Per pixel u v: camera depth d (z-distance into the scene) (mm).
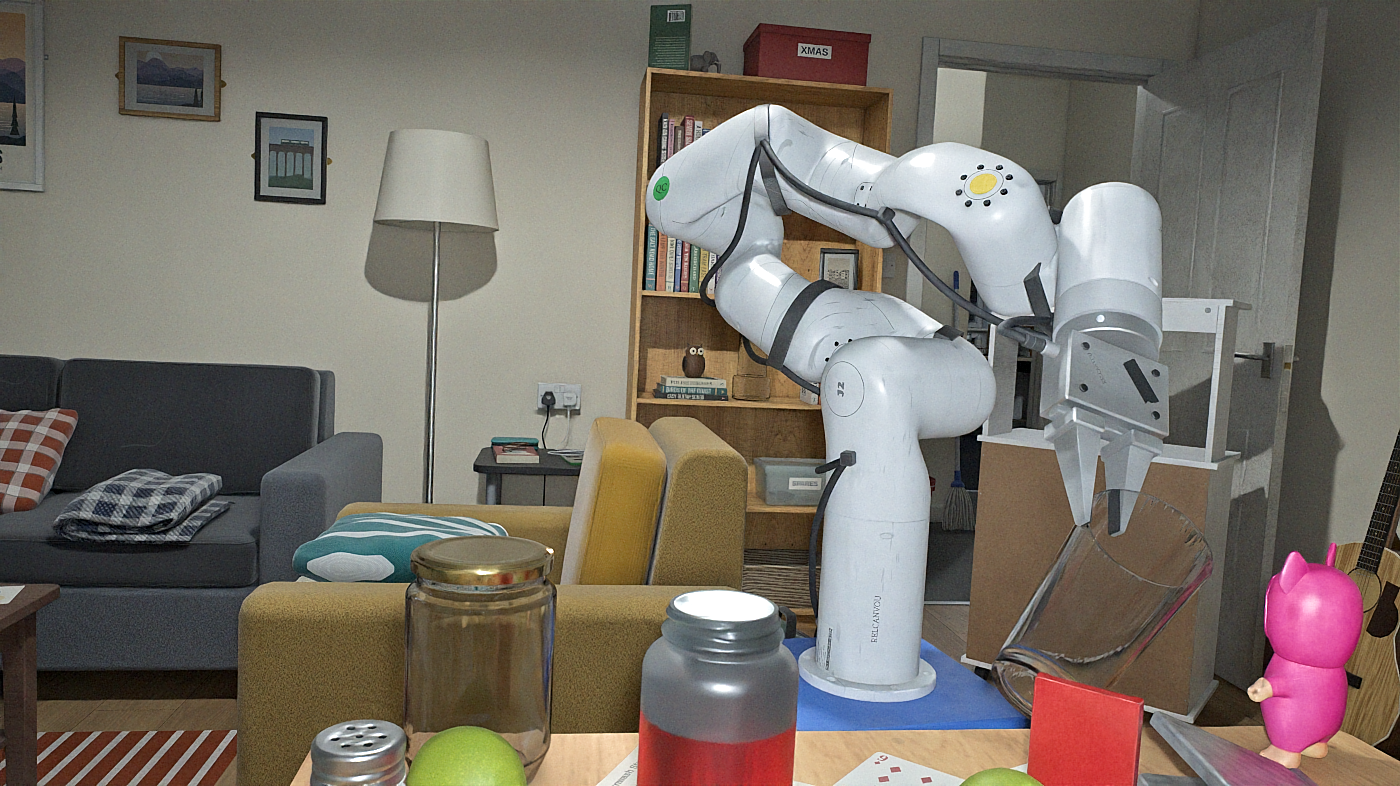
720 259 982
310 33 3136
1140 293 698
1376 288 2731
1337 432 2848
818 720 794
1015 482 2778
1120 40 3519
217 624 2416
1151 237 730
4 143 3031
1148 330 690
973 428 911
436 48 3194
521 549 594
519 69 3236
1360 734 2261
